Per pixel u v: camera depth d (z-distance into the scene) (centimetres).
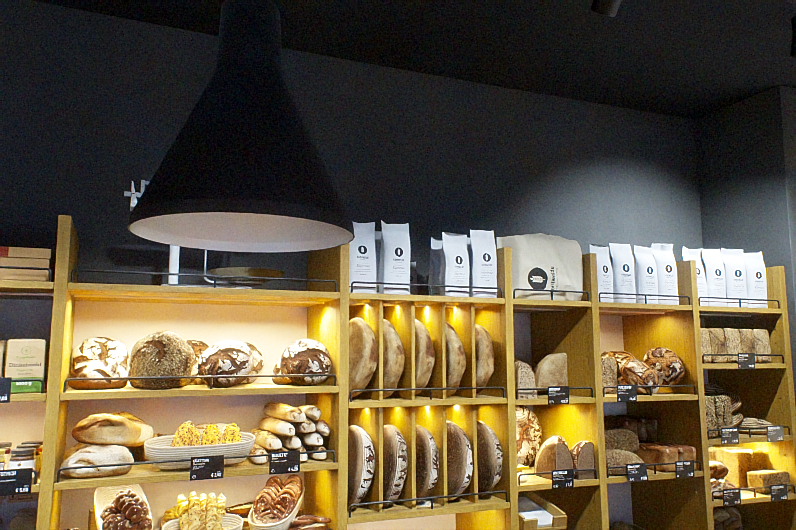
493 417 273.1
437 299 257.3
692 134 385.6
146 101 271.2
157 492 254.0
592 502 279.4
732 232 360.8
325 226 74.6
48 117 256.8
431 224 314.4
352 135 304.2
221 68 66.6
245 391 225.5
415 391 258.4
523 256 278.1
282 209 58.0
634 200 363.6
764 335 325.4
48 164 254.8
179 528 225.2
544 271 280.1
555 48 297.6
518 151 338.3
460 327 273.4
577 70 320.4
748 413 342.3
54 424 202.9
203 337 266.8
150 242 265.3
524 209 335.5
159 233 71.2
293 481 262.6
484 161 329.8
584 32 283.4
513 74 324.3
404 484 253.9
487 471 258.9
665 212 371.0
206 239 76.0
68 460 207.4
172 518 242.5
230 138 60.6
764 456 331.3
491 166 331.0
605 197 356.2
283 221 77.1
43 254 210.0
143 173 267.4
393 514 240.4
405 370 258.0
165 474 213.7
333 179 298.1
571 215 346.3
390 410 270.2
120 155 264.9
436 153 319.9
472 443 259.9
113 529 211.3
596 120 359.9
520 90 343.1
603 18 272.0
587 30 281.7
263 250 78.1
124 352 245.3
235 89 64.1
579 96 352.1
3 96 251.9
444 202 318.4
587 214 350.3
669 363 304.3
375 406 242.5
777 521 325.9
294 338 280.8
